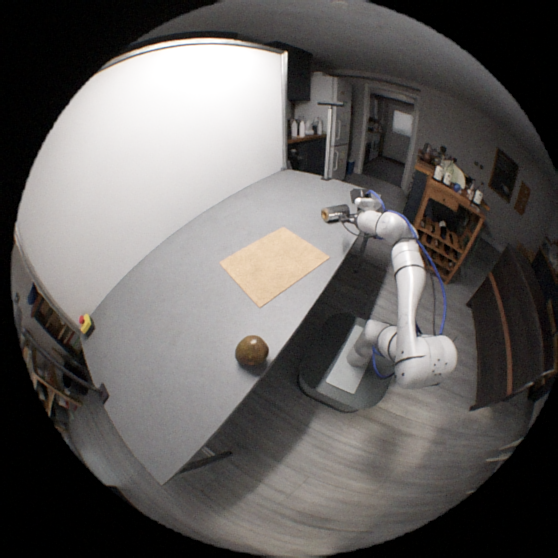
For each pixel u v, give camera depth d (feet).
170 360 1.465
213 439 2.543
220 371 1.457
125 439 0.716
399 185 10.726
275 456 2.415
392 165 14.487
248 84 2.237
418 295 1.006
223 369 1.472
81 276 1.389
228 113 2.413
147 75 0.724
